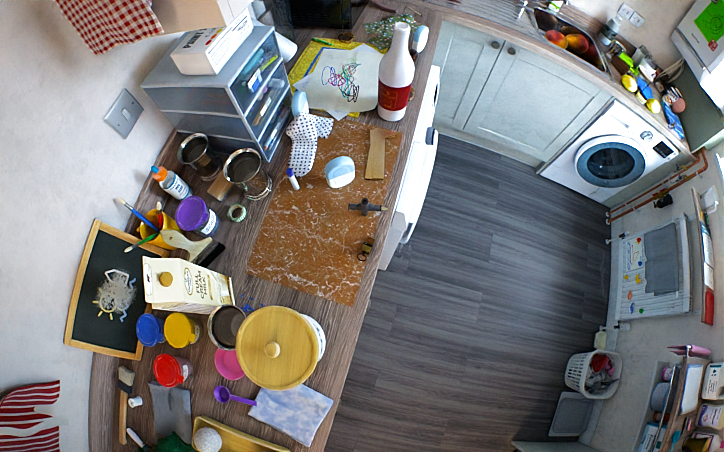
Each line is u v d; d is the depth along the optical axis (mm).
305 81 747
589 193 1615
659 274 958
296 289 608
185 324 518
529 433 1306
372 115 719
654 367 834
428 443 1314
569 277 1536
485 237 1592
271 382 410
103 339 465
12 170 198
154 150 576
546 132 1329
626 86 809
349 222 645
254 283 611
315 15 756
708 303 604
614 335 1342
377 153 677
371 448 1309
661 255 974
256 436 527
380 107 678
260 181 605
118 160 468
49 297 334
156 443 502
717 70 334
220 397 540
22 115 182
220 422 531
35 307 294
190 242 506
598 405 1241
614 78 844
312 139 675
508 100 1238
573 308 1488
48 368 317
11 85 129
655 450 598
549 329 1460
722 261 585
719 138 546
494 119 1410
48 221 313
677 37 524
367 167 675
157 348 567
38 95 200
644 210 1281
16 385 210
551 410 1336
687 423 464
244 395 550
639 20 674
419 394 1384
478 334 1460
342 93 731
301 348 424
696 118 686
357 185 667
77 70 263
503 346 1442
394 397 1381
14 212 223
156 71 428
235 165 595
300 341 427
